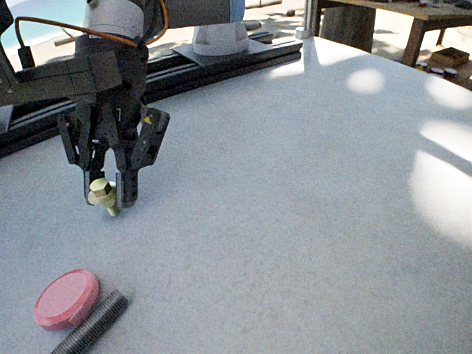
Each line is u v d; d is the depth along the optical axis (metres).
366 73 0.548
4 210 0.295
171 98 0.494
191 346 0.184
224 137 0.386
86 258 0.243
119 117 0.249
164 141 0.386
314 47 0.696
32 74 0.174
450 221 0.252
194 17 0.334
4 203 0.305
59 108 0.409
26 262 0.240
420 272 0.215
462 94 0.471
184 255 0.243
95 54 0.165
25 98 0.187
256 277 0.223
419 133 0.372
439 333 0.176
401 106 0.434
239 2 0.328
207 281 0.223
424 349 0.169
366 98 0.459
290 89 0.497
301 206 0.280
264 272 0.226
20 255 0.246
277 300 0.208
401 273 0.216
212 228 0.264
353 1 1.179
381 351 0.173
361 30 2.618
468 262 0.216
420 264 0.221
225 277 0.225
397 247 0.236
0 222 0.281
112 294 0.199
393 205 0.274
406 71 0.557
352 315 0.194
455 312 0.185
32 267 0.236
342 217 0.266
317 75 0.544
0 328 0.188
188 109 0.457
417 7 1.066
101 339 0.188
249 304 0.206
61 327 0.177
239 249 0.245
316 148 0.355
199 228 0.265
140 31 0.257
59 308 0.184
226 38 0.512
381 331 0.183
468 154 0.331
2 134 0.353
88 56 0.159
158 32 0.366
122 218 0.279
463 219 0.252
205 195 0.299
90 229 0.270
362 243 0.242
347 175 0.312
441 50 2.206
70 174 0.341
